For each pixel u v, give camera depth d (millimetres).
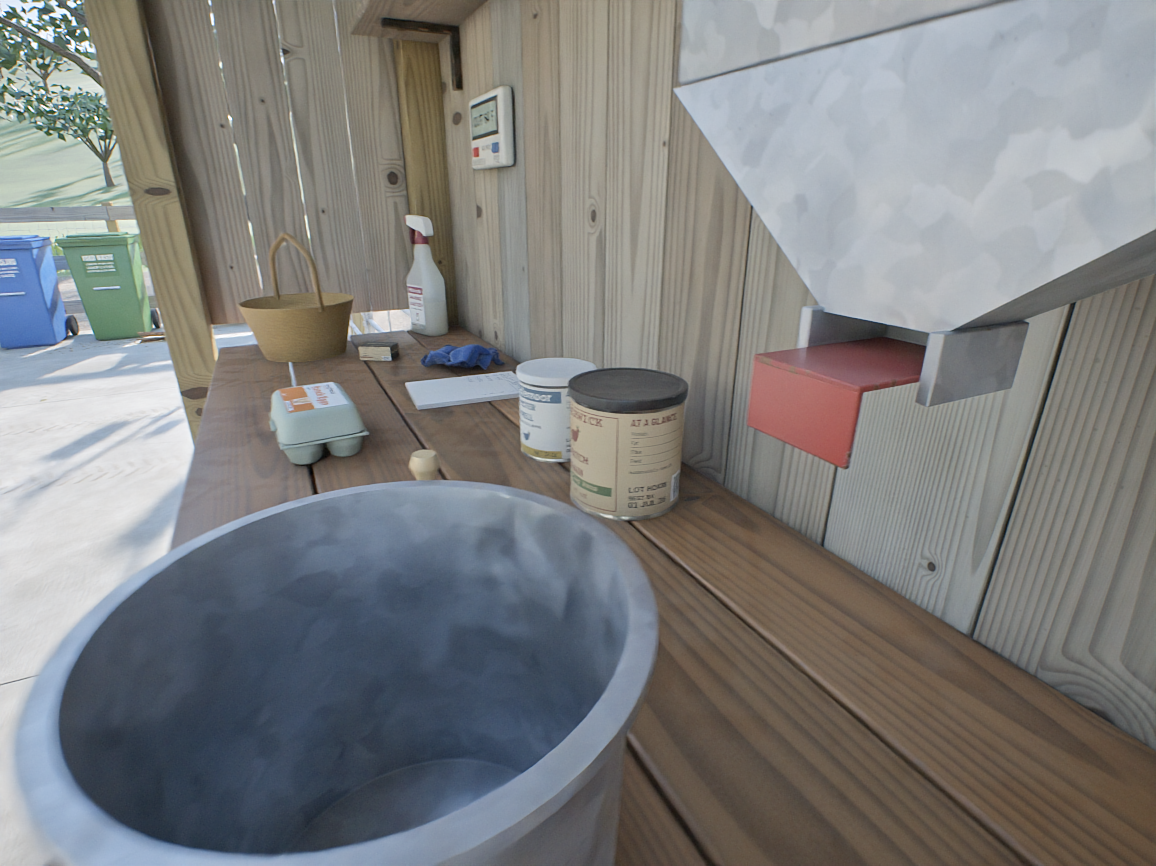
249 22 1267
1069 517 386
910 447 482
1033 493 404
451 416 934
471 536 295
